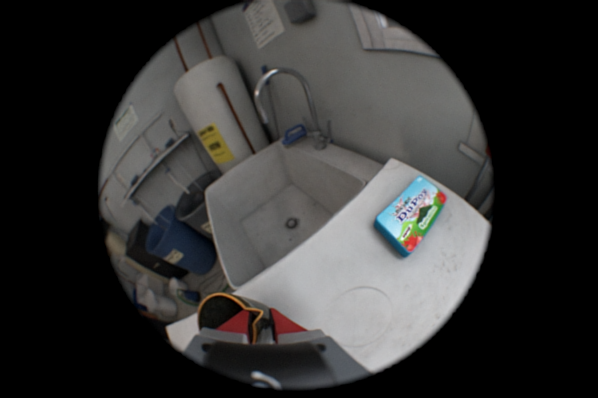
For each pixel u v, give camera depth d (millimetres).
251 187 794
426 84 158
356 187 447
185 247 953
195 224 912
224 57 529
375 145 431
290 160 778
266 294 168
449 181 239
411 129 279
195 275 1194
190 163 1134
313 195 791
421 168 316
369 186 249
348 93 374
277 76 571
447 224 141
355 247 184
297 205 815
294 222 738
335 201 621
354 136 487
